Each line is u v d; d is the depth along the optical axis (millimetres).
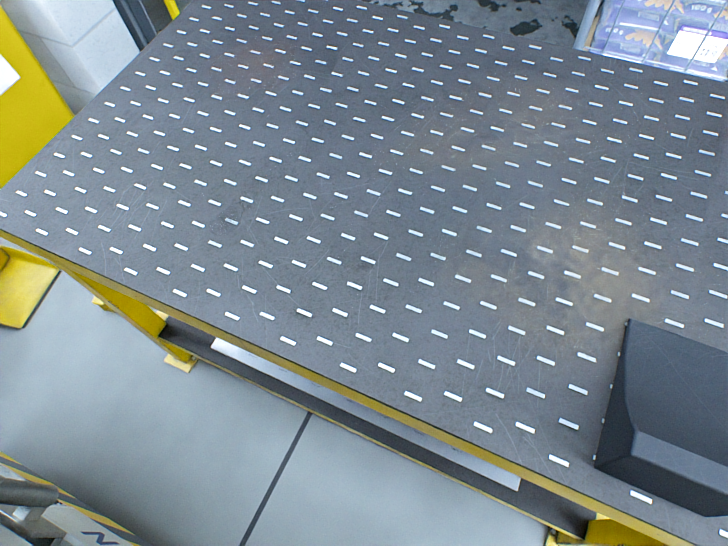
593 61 842
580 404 561
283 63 888
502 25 2056
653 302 617
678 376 548
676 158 727
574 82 819
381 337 616
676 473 430
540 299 628
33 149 1592
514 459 536
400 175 743
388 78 852
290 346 617
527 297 631
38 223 739
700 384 542
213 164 777
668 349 572
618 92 802
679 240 658
